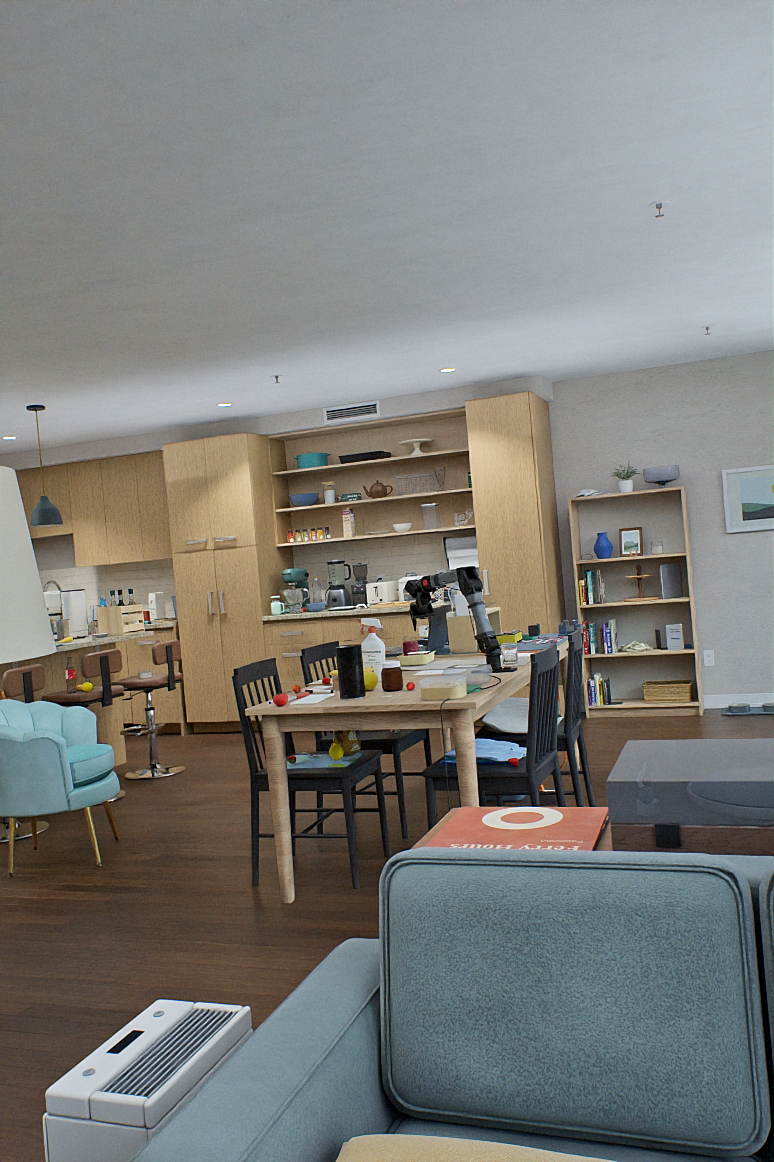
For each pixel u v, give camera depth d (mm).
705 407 6943
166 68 2369
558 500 7330
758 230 4055
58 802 4266
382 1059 1455
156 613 8171
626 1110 1305
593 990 1339
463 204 3448
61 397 6286
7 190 3004
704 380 6939
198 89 2483
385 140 2872
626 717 6907
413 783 5437
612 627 6947
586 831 1844
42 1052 2664
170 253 3698
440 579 4264
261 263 3908
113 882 4114
